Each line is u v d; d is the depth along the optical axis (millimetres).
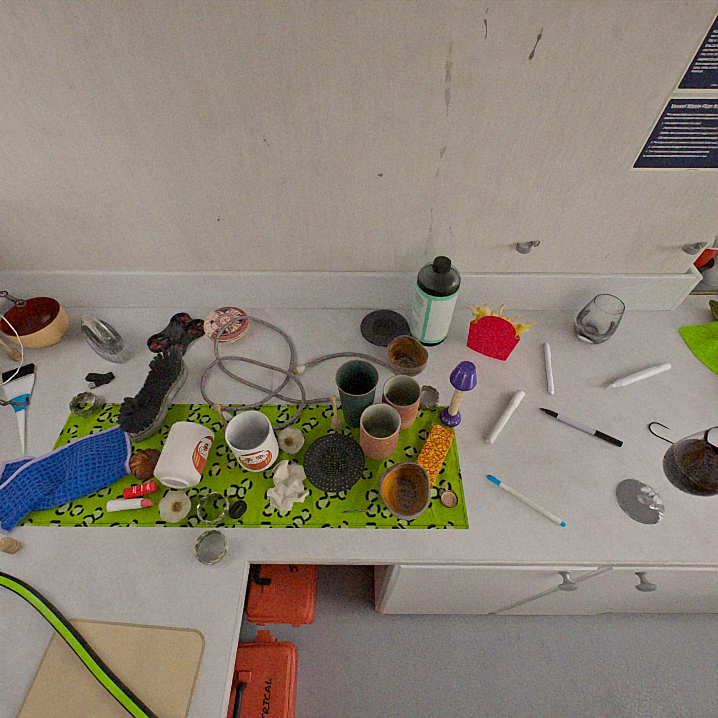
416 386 735
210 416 797
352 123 657
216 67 596
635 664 1288
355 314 967
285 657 1092
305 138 676
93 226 814
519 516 684
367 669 1278
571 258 871
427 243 842
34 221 806
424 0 535
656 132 664
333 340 917
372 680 1261
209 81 611
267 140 679
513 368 871
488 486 715
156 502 695
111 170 722
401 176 727
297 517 681
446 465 737
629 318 962
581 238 830
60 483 707
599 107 636
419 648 1311
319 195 758
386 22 554
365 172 722
